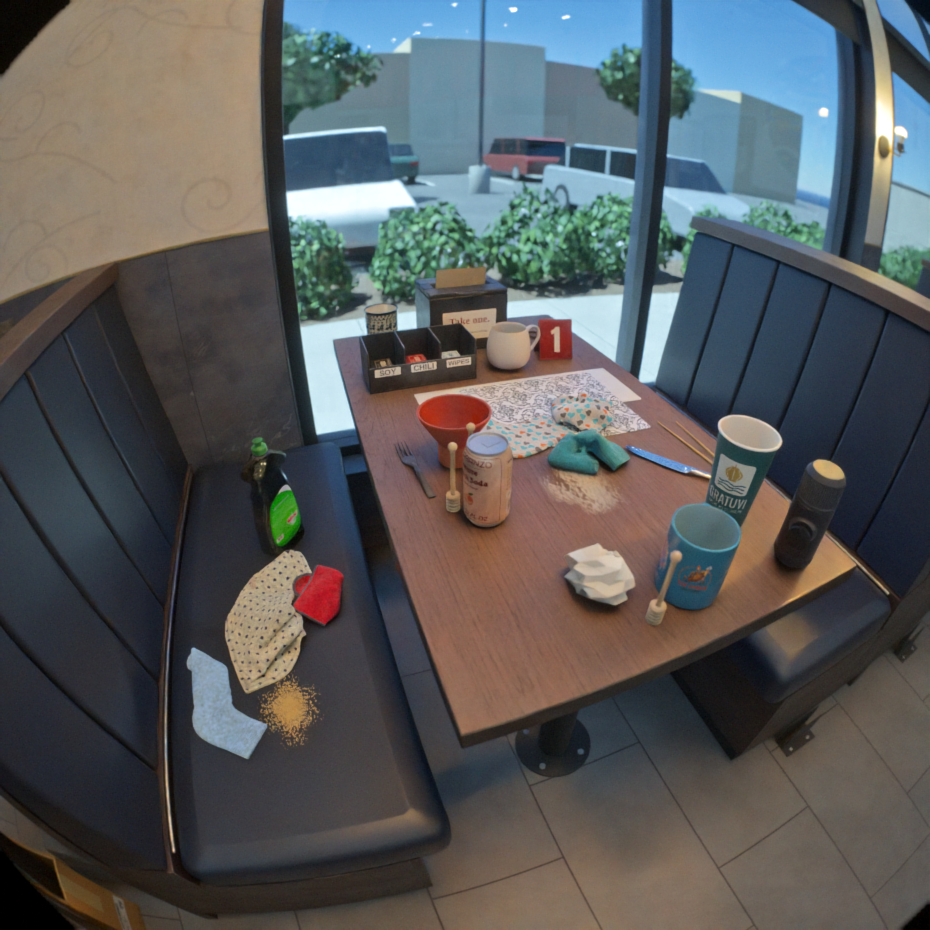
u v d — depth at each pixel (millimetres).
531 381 1116
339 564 1072
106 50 684
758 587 631
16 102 598
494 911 829
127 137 866
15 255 866
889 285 971
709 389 1546
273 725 751
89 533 703
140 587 834
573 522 742
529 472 842
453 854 946
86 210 915
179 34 764
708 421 1566
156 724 697
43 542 565
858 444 1066
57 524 608
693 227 1504
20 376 554
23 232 848
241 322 1232
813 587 625
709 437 946
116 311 1015
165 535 1046
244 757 690
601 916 807
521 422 970
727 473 659
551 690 517
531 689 518
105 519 780
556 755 1159
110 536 776
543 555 687
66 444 692
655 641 568
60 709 455
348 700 806
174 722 727
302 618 924
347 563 1076
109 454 856
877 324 980
